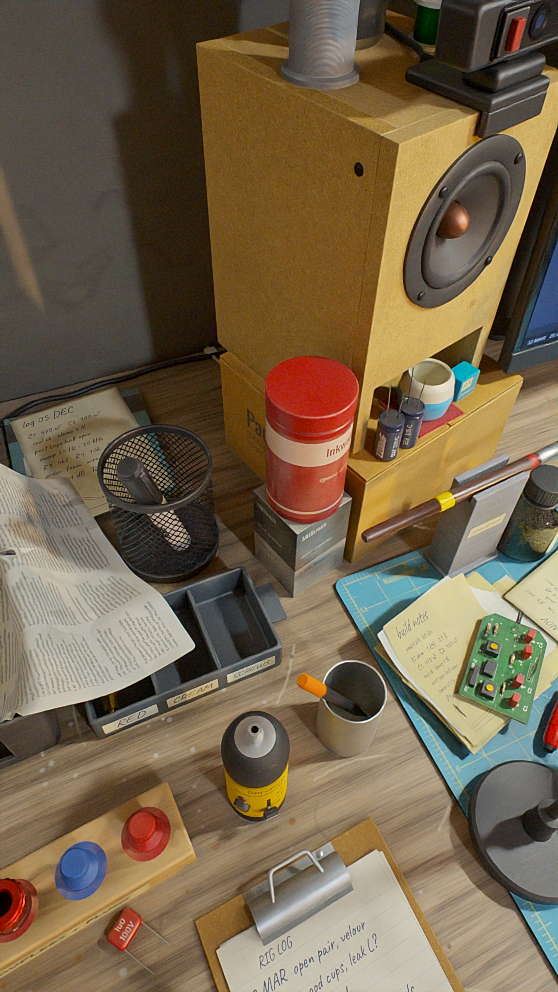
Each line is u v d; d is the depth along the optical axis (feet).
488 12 0.945
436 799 1.378
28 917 1.173
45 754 1.424
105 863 1.225
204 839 1.323
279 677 1.542
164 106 1.740
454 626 1.578
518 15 0.973
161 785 1.312
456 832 1.340
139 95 1.698
